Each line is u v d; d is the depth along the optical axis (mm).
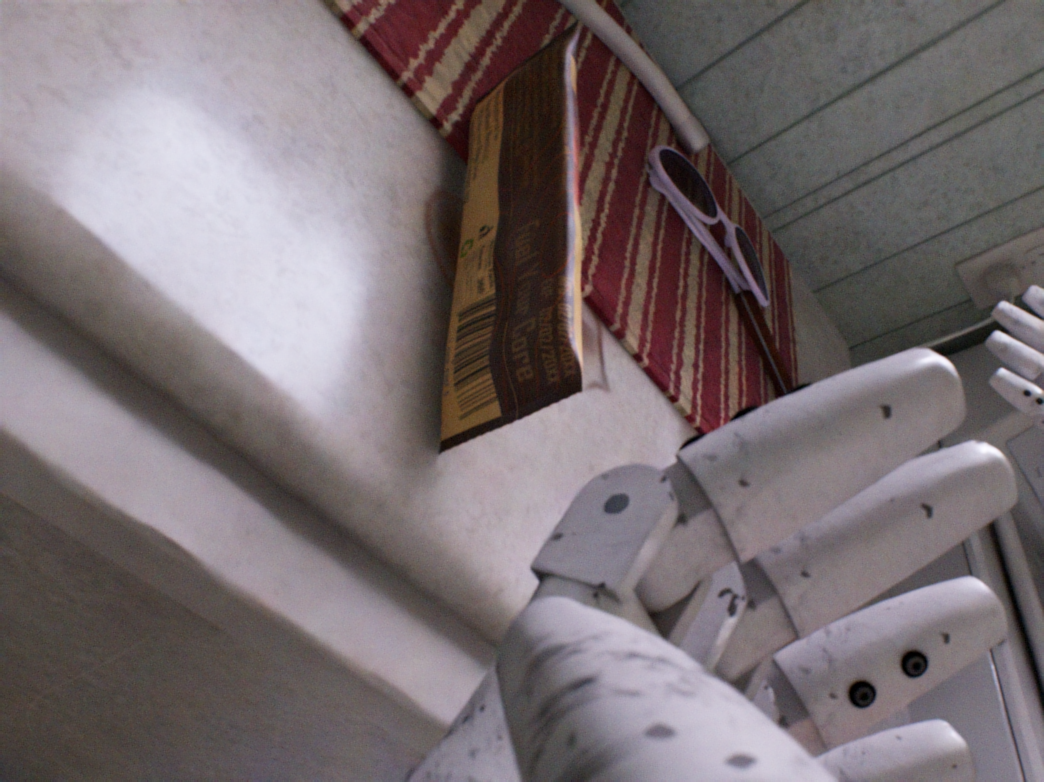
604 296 382
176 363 197
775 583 90
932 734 107
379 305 257
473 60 370
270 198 236
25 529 280
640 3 700
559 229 251
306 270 237
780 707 100
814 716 97
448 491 249
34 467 176
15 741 482
